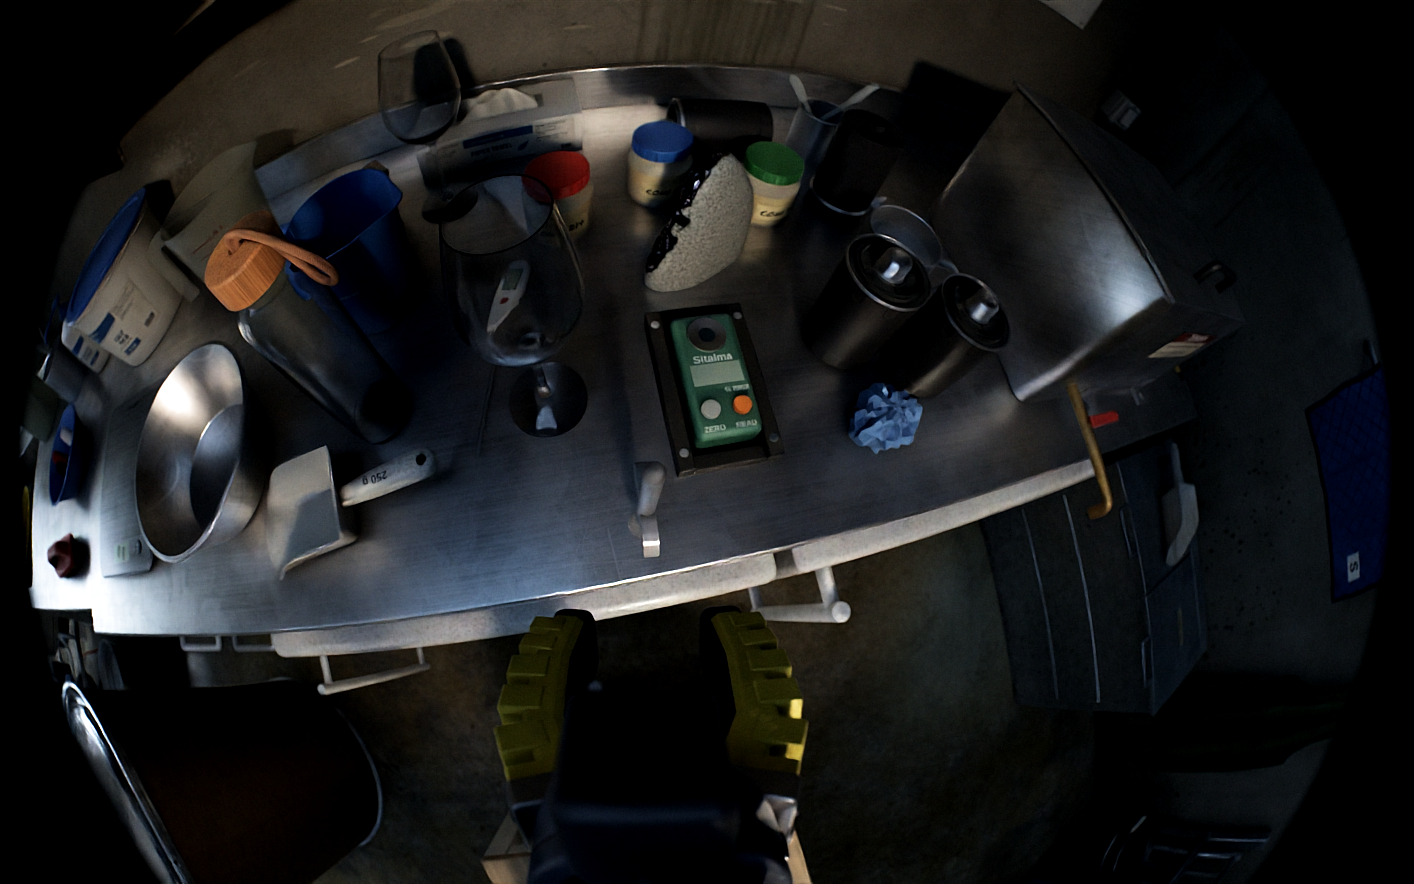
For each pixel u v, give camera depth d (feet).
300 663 3.261
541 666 0.405
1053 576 3.784
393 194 0.998
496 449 1.286
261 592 1.019
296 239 0.952
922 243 1.531
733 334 1.370
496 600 1.177
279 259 0.558
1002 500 1.721
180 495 0.953
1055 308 1.339
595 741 0.186
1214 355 2.594
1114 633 3.004
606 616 1.398
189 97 0.528
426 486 1.222
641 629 4.000
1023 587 4.207
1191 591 2.791
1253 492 2.289
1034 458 1.595
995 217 1.479
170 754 0.940
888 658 4.256
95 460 0.840
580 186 1.309
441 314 1.368
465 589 1.169
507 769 0.279
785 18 1.446
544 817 0.232
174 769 0.891
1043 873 3.331
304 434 1.182
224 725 1.661
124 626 0.744
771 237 1.653
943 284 1.213
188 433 1.003
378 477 1.057
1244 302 2.050
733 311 1.452
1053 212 1.204
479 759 3.414
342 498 1.042
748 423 1.297
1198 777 2.364
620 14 1.318
